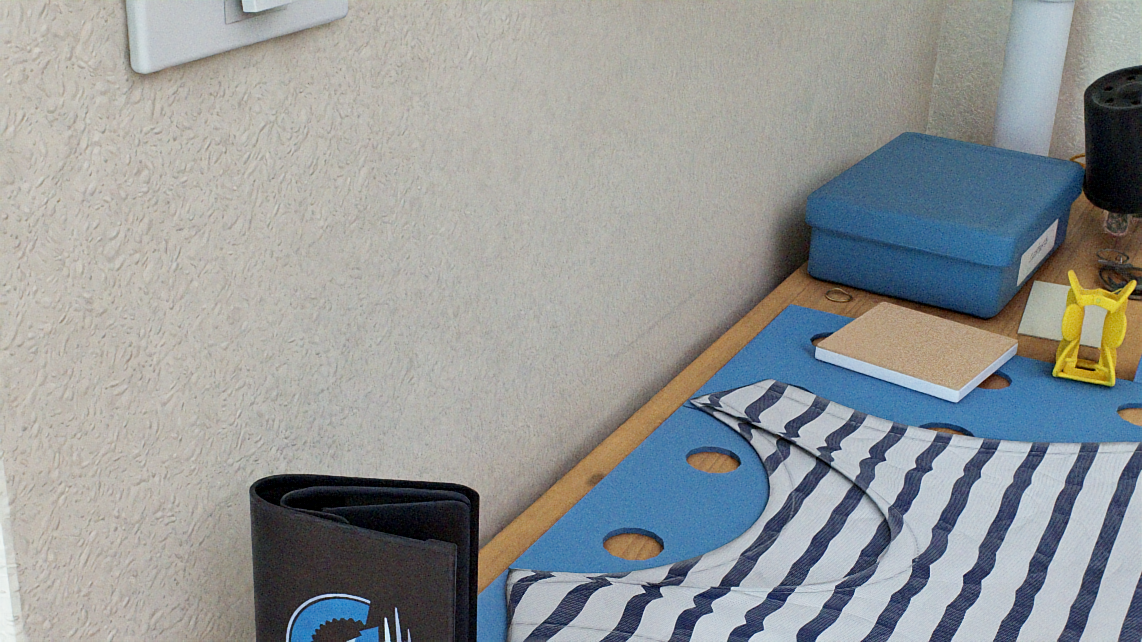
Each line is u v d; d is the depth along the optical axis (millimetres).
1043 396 948
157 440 552
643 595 716
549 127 776
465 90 692
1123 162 1179
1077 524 794
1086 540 780
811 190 1210
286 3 534
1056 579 744
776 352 993
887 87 1347
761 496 817
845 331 1004
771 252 1153
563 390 864
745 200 1073
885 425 888
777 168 1121
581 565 746
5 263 468
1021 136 1353
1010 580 742
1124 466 856
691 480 830
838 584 730
